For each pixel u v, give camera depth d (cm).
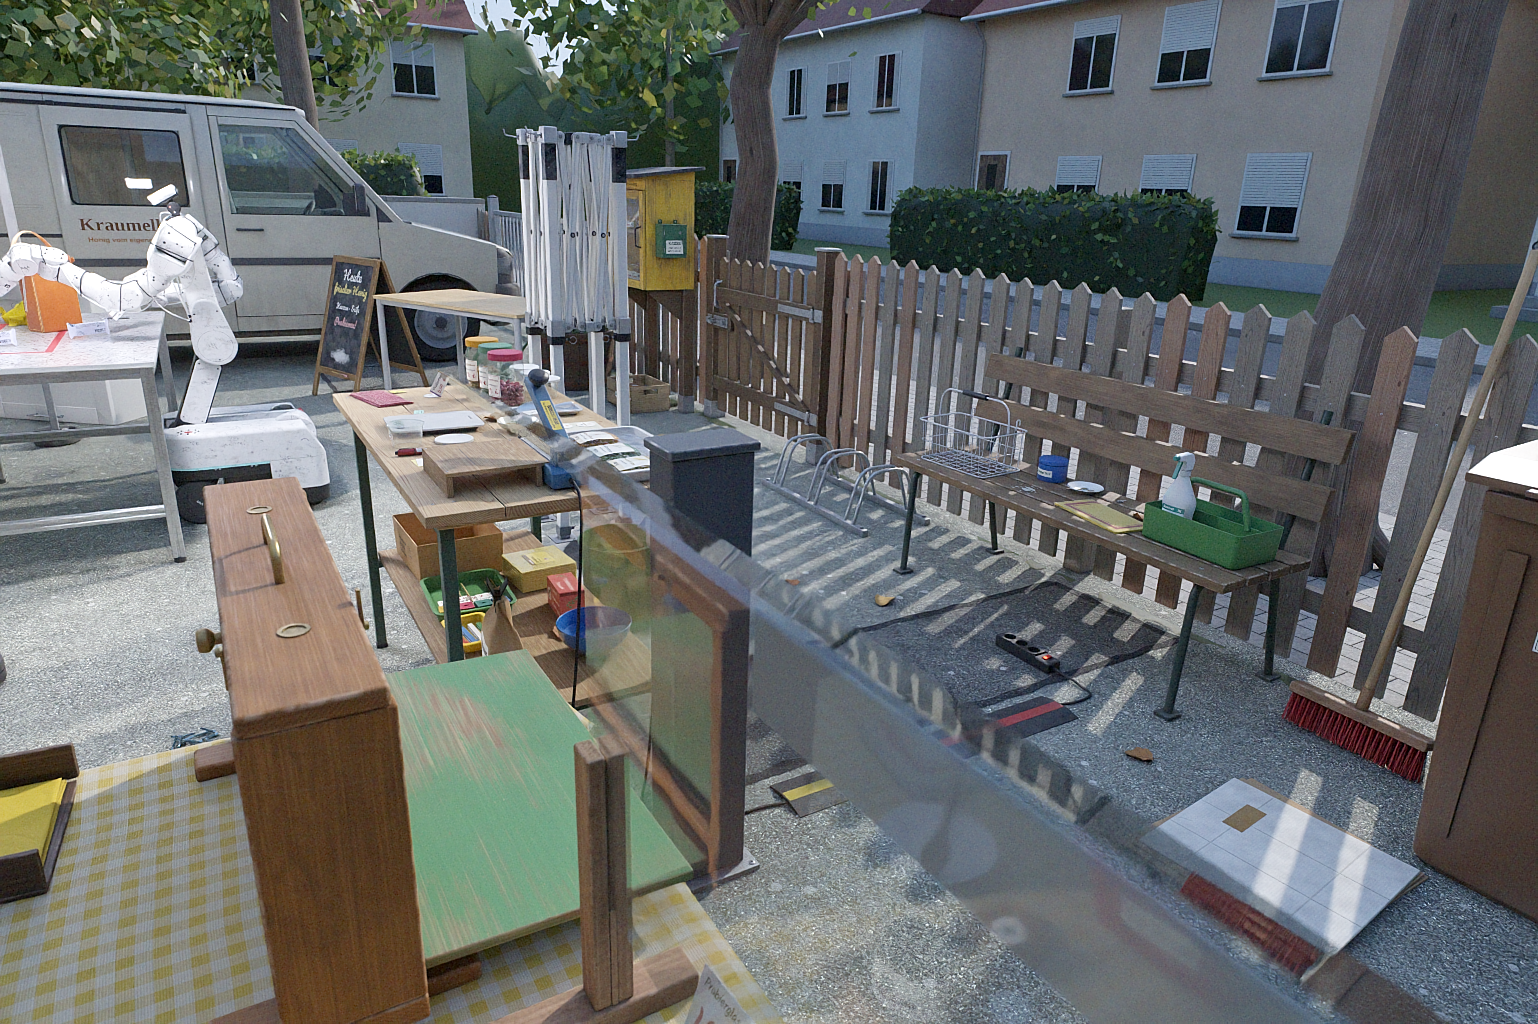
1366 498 267.1
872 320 449.2
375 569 283.4
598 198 354.1
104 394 526.3
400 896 66.2
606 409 613.5
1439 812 204.4
